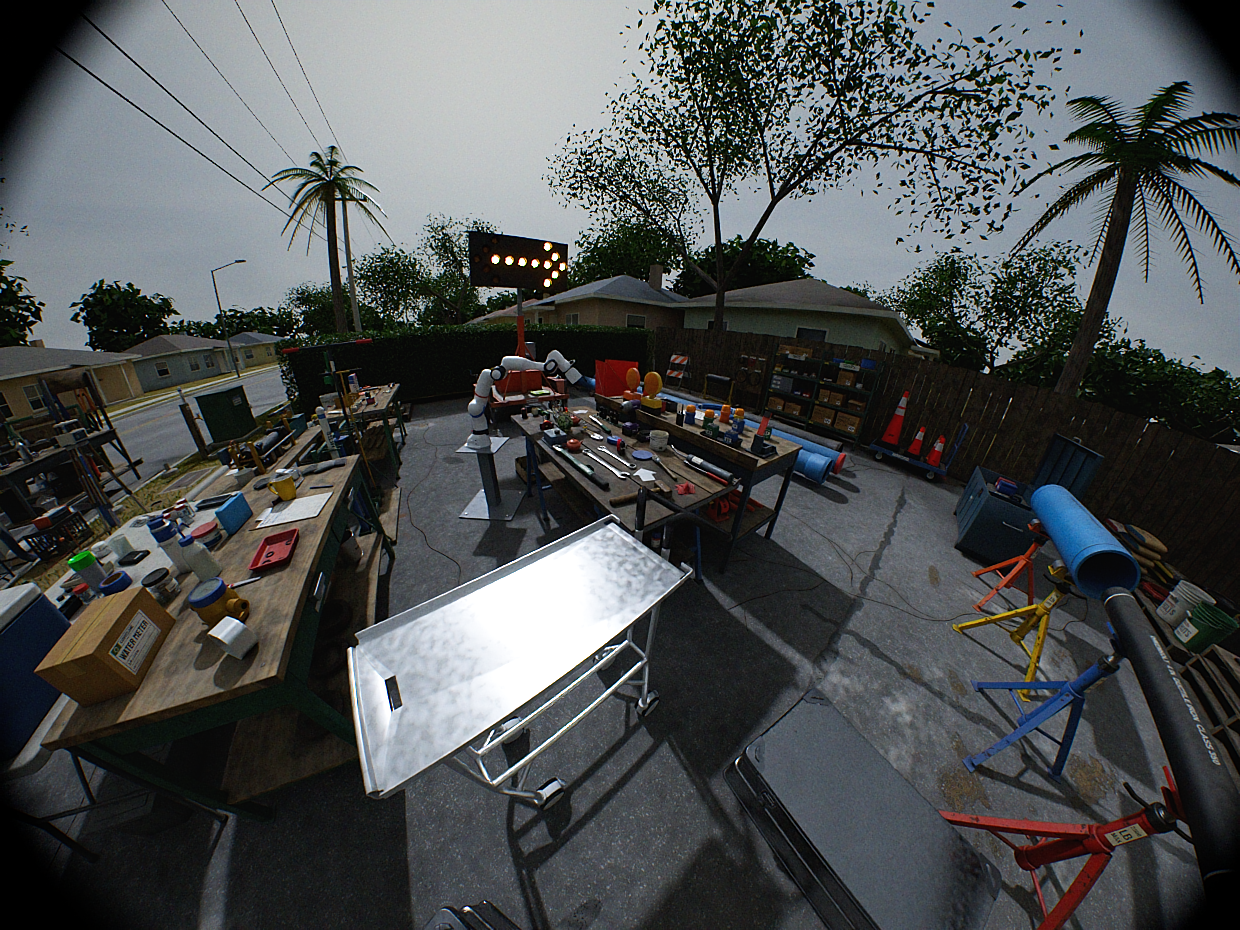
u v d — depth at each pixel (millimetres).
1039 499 1254
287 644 465
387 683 417
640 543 843
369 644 454
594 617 602
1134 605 434
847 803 534
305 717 623
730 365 6829
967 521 2036
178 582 468
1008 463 2916
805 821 514
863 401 4603
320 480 1136
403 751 309
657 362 8944
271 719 589
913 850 386
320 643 907
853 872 382
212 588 408
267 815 422
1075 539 799
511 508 2421
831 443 3626
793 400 5744
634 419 2005
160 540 438
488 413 4391
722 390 7209
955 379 3330
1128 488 1674
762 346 6014
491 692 427
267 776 444
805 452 3171
